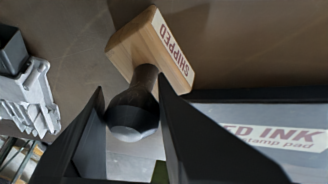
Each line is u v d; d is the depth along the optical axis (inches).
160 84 4.01
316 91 5.14
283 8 4.27
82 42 6.61
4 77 7.59
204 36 5.09
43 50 7.72
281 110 5.38
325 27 4.35
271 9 4.33
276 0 4.21
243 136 6.61
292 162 6.89
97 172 4.47
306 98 5.13
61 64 7.97
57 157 3.46
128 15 5.32
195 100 6.23
